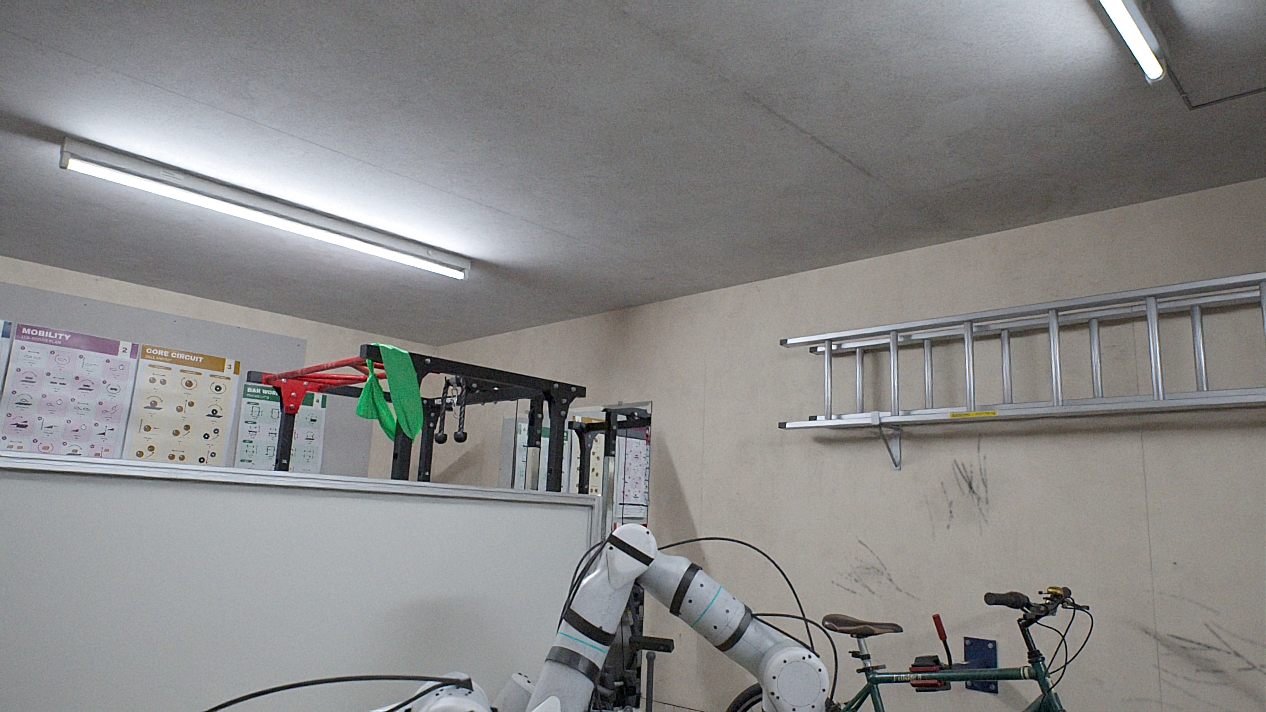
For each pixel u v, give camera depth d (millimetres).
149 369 4280
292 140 2530
